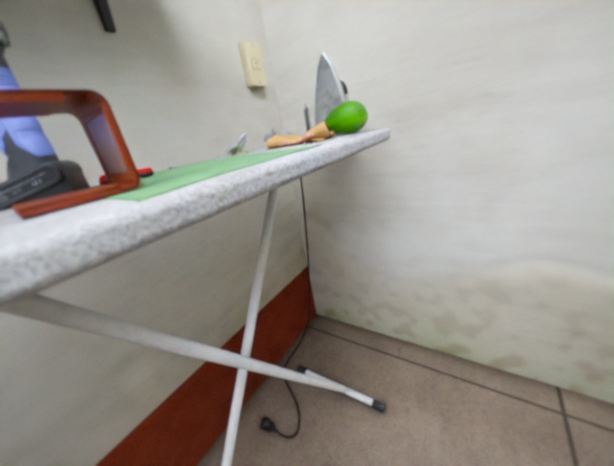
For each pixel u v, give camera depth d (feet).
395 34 2.228
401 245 3.043
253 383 3.253
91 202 0.756
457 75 2.121
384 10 2.200
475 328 2.980
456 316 3.046
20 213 0.638
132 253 1.946
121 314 1.924
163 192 0.673
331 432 2.709
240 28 2.569
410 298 3.288
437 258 2.872
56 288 1.604
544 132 1.986
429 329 3.331
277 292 3.493
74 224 0.497
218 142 2.484
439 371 3.129
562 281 2.330
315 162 1.147
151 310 2.106
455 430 2.540
